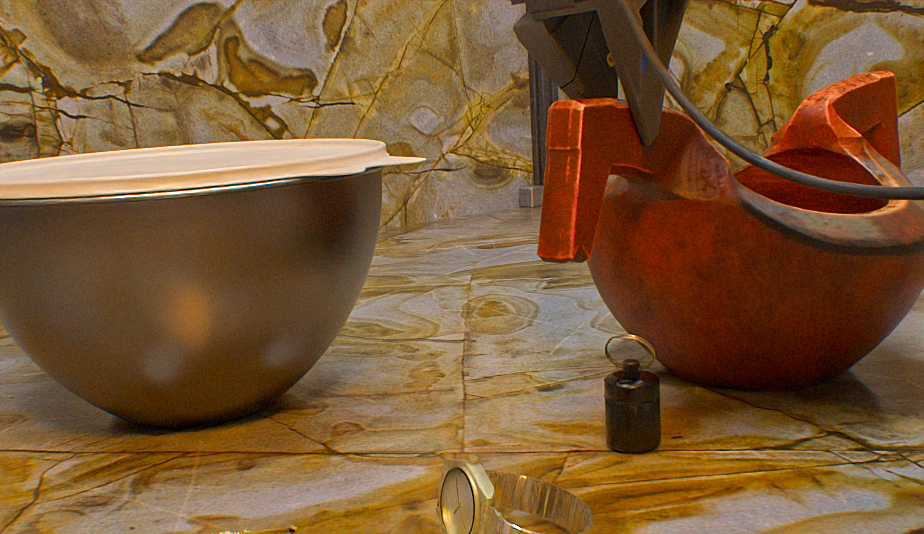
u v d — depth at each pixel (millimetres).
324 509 485
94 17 1104
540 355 723
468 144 1442
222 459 559
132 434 609
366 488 507
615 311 639
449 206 1433
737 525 442
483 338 778
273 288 552
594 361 700
